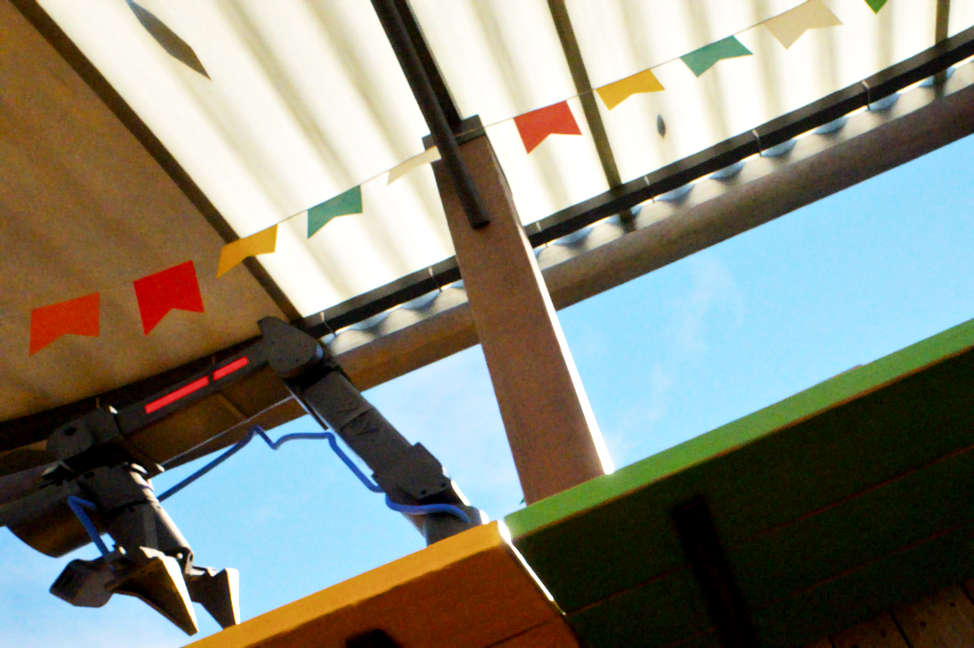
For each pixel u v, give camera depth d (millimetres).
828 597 944
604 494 699
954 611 1019
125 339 2239
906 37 2253
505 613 773
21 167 1950
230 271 2178
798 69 2222
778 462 724
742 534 792
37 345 1704
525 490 1266
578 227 2268
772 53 2142
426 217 2190
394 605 715
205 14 1825
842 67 2242
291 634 703
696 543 769
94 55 1830
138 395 2265
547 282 2462
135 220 2020
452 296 2355
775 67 2171
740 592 874
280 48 1866
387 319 2368
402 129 2022
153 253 2079
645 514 723
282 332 916
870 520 845
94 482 862
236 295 2224
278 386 945
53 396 2282
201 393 913
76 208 2014
